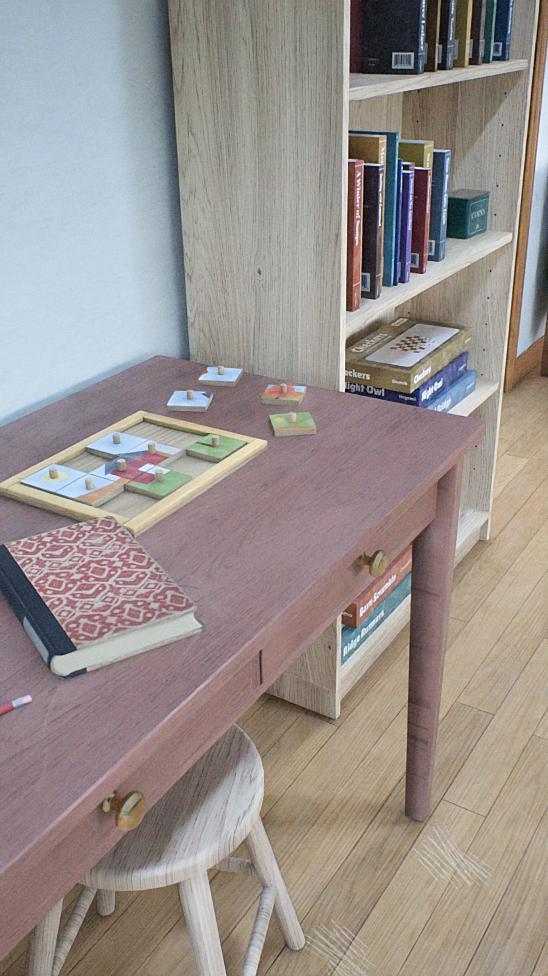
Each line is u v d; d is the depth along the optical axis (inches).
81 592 36.21
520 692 77.07
